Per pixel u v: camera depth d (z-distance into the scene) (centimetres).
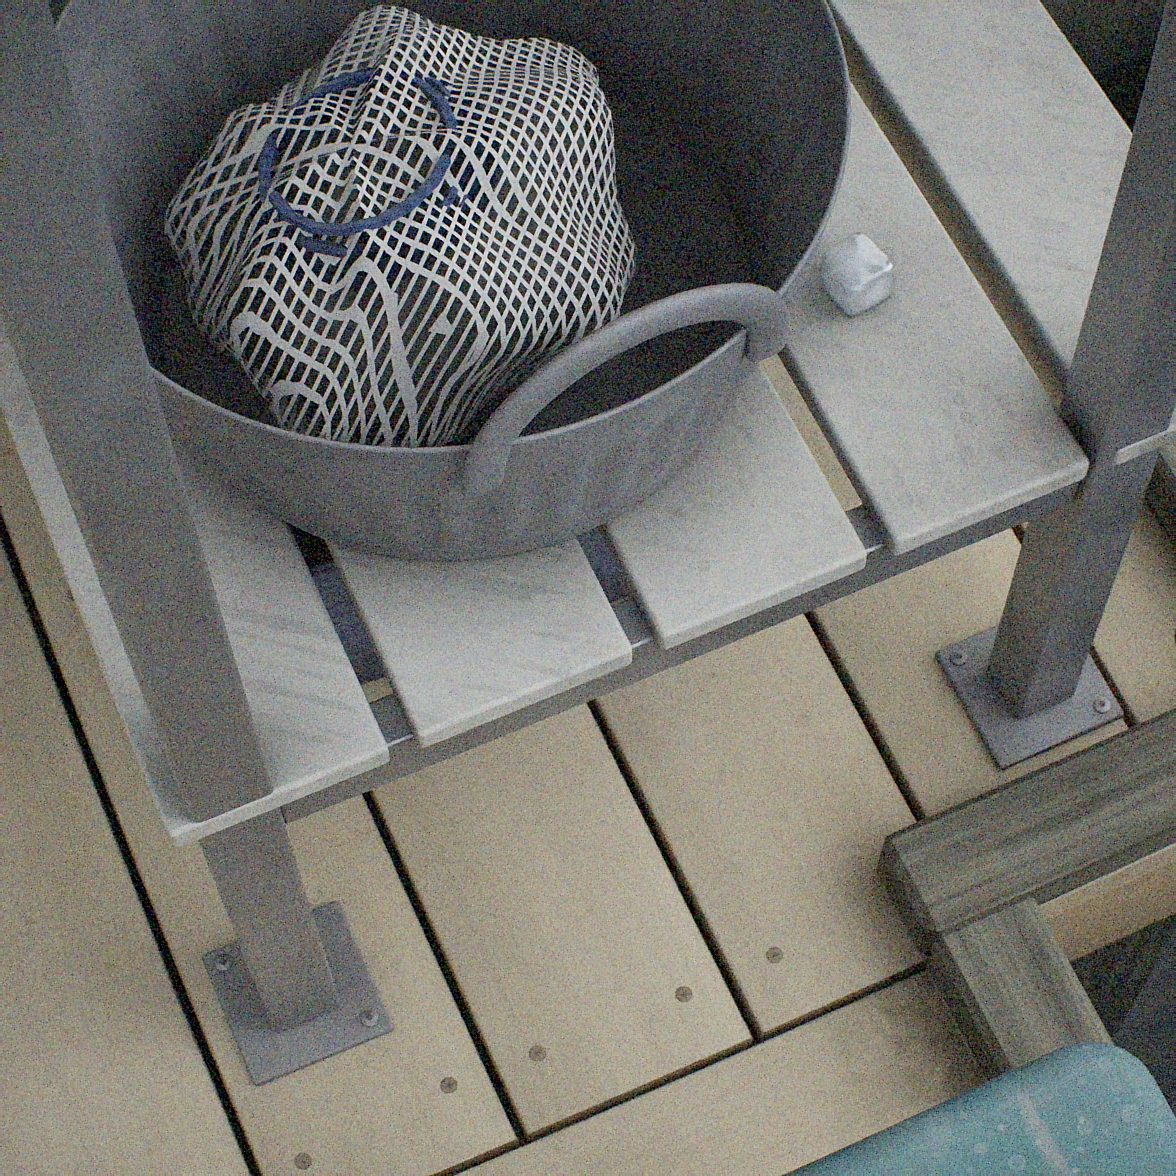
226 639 96.6
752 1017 135.6
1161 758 137.1
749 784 141.4
